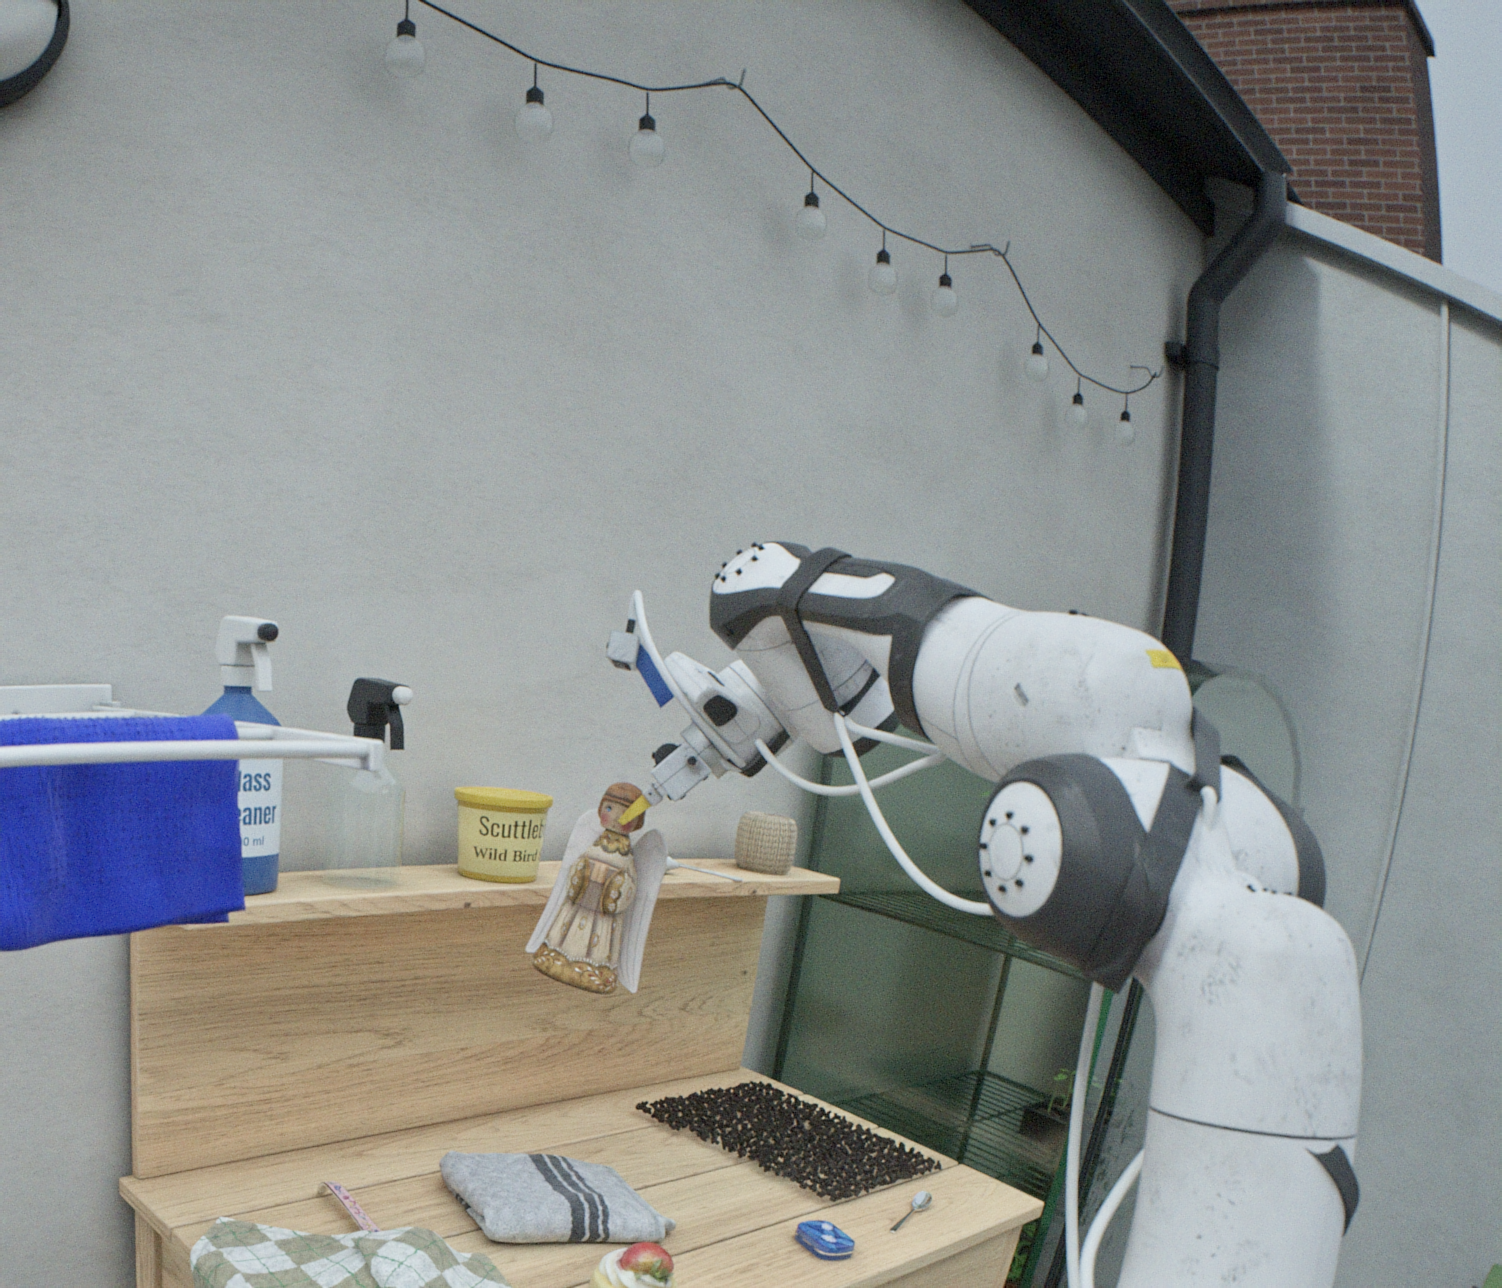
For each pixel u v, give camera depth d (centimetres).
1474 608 139.0
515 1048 140.4
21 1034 111.9
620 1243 113.1
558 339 107.4
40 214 80.1
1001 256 125.5
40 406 88.1
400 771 120.7
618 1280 97.2
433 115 90.0
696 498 124.3
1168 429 169.2
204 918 79.0
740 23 97.6
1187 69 114.0
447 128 91.3
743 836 138.9
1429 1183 173.0
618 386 113.2
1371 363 138.2
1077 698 52.6
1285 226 138.5
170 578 100.4
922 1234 117.5
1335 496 155.9
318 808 117.8
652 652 90.5
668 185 104.3
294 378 97.2
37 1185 119.3
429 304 99.5
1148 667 50.3
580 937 105.2
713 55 98.5
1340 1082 42.2
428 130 90.6
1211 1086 45.6
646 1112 142.9
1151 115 132.3
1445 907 160.5
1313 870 48.5
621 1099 149.7
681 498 123.3
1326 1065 42.1
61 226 81.4
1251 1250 44.9
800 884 138.5
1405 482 142.2
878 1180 126.1
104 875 71.3
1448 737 151.5
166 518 97.8
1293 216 134.8
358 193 91.1
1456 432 129.1
